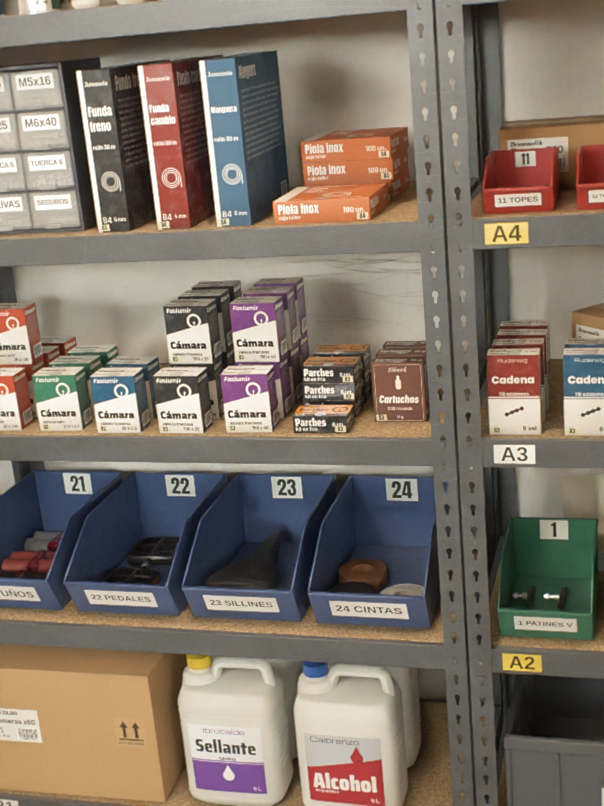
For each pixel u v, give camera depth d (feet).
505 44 6.907
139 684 7.232
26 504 8.195
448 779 7.442
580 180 5.832
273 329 6.542
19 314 6.932
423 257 5.860
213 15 5.764
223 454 6.498
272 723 7.166
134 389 6.600
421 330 7.576
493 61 6.897
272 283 6.971
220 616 7.037
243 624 6.948
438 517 6.276
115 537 7.791
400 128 6.738
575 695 7.828
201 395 6.534
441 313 5.926
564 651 6.356
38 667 7.418
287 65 7.269
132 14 5.864
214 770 7.299
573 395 5.965
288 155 7.442
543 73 6.903
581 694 7.814
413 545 7.710
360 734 6.937
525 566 7.161
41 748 7.570
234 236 6.089
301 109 7.331
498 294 7.316
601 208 5.691
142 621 7.094
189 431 6.584
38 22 6.001
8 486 8.760
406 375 6.369
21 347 6.997
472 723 6.731
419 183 5.752
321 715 6.969
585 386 5.935
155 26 5.854
